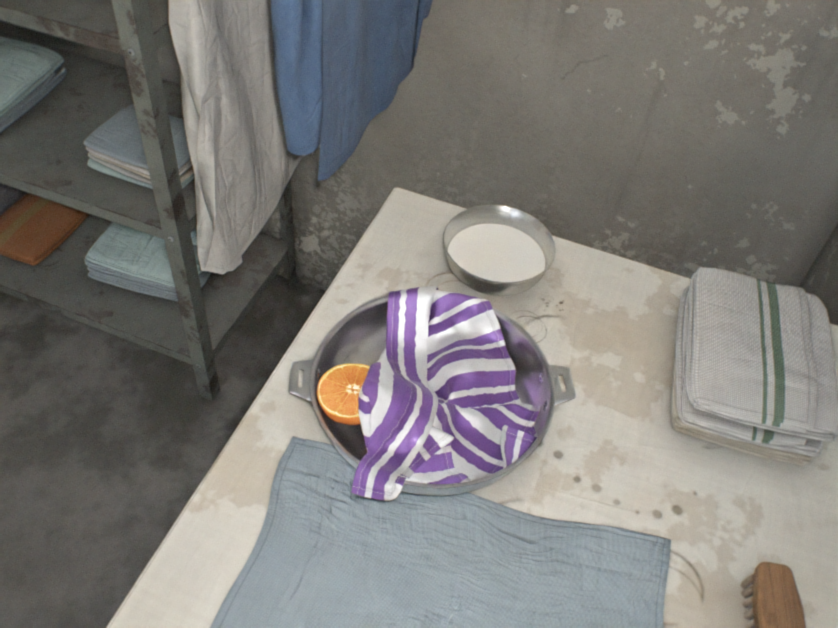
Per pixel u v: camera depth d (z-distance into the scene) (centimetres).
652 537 80.4
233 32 113.9
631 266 106.9
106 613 149.0
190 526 77.8
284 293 206.3
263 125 131.1
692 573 78.3
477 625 73.3
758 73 127.4
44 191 150.3
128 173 151.0
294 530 78.2
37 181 150.8
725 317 92.4
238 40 116.0
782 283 153.7
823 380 88.0
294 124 101.9
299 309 203.0
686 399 87.2
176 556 75.7
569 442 87.5
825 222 141.3
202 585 74.0
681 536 80.9
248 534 77.7
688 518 82.3
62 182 151.1
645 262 162.7
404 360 90.8
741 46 125.5
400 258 104.7
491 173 161.6
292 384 82.7
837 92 124.7
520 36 138.5
